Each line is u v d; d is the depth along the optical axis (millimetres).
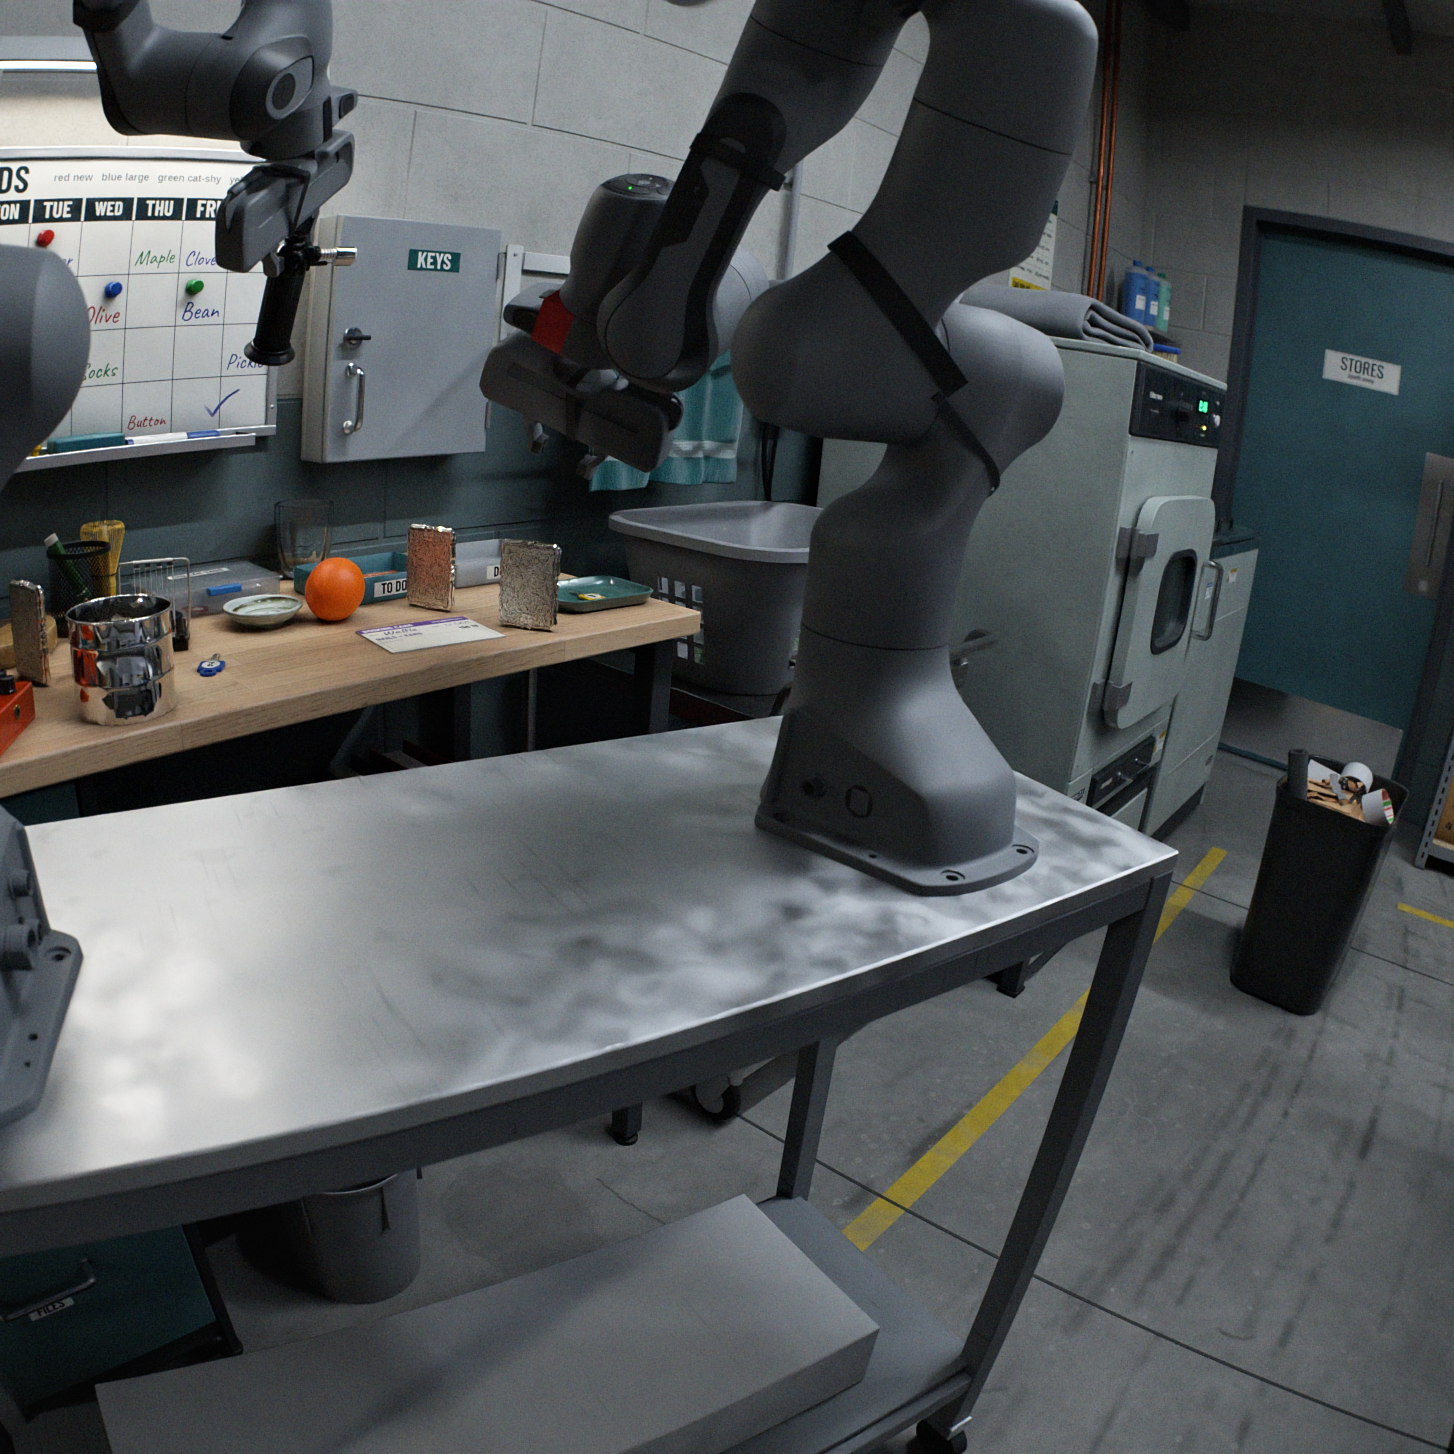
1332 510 3365
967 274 609
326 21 694
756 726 978
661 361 777
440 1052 489
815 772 760
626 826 754
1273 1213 1509
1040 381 701
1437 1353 1151
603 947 599
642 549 1581
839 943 628
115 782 1282
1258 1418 1100
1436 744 3186
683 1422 824
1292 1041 2010
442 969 558
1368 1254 1388
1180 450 2022
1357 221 2924
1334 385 3242
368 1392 801
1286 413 3392
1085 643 1908
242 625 1124
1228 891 2694
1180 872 2790
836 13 609
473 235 1383
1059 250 2969
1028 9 497
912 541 706
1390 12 2287
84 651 782
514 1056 495
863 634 730
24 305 350
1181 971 2282
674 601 1579
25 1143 366
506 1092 481
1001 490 1949
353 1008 512
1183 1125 1750
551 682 1898
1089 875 741
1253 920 2153
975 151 557
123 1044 447
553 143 1511
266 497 1352
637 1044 519
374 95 1242
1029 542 1937
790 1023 584
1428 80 2554
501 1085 477
